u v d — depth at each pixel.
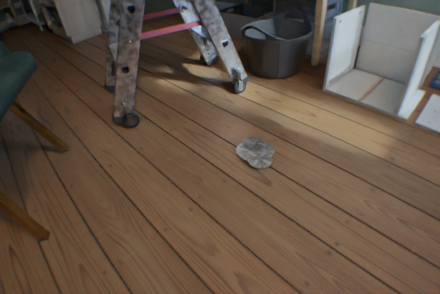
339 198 0.868
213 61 1.746
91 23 2.519
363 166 0.968
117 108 1.226
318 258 0.719
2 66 0.777
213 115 1.306
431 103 1.224
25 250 0.791
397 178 0.909
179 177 0.999
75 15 2.380
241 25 2.016
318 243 0.753
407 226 0.762
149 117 1.337
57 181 1.029
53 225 0.864
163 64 1.852
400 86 1.364
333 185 0.912
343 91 1.359
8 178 1.063
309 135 1.131
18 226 0.866
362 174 0.939
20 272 0.731
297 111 1.277
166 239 0.802
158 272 0.723
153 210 0.890
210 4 1.149
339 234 0.768
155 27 2.618
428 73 1.497
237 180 0.965
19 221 0.758
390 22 1.324
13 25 3.664
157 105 1.422
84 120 1.367
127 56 1.116
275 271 0.703
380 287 0.637
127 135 1.233
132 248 0.785
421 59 1.076
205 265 0.730
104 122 1.335
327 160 1.008
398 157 0.987
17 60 0.842
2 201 0.711
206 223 0.836
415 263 0.672
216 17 1.195
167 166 1.050
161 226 0.839
